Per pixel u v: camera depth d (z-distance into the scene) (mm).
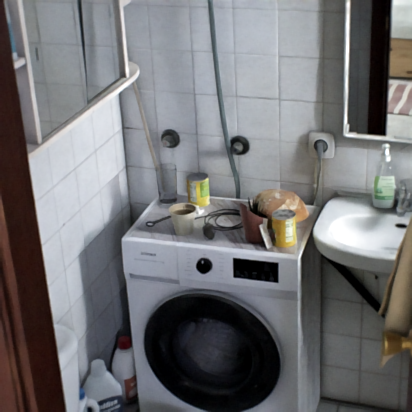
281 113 3000
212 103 3071
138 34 3050
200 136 3145
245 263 2811
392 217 2889
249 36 2917
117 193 3261
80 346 3108
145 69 3101
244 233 2912
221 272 2852
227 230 2934
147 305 3013
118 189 3266
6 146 1222
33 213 1335
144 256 2919
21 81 2310
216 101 3063
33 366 1362
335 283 3224
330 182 3052
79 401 2945
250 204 2824
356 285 3162
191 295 2896
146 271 2939
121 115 3218
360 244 2909
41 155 2707
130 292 3010
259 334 2867
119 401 3120
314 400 3322
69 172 2890
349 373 3379
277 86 2961
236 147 3061
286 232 2785
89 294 3132
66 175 2876
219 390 3048
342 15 2782
